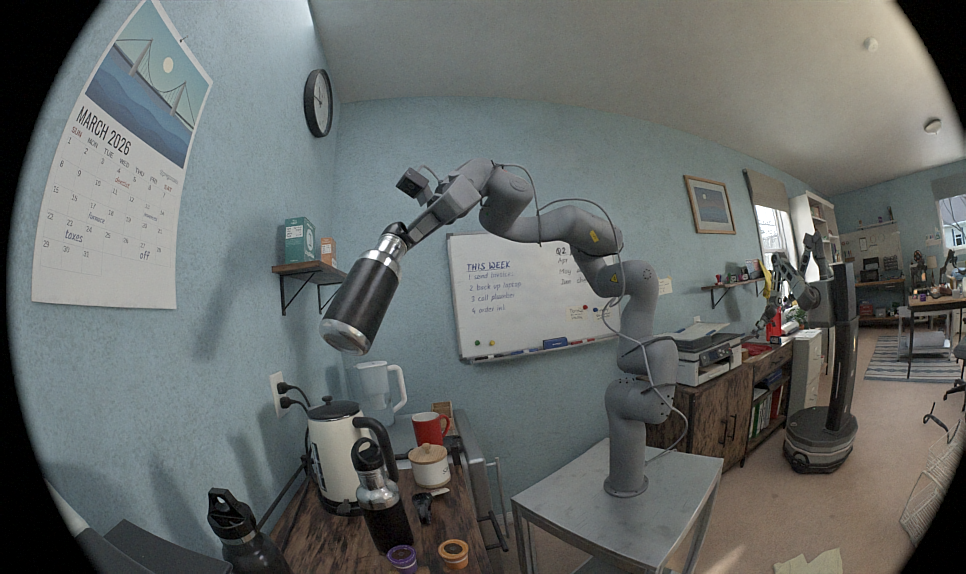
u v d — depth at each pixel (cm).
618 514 54.2
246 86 42.4
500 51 113.4
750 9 58.0
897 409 62.9
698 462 65.2
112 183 12.6
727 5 62.1
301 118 80.7
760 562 53.8
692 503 49.4
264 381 55.2
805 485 80.2
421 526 42.9
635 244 165.4
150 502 11.6
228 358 42.4
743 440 126.5
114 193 13.4
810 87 90.6
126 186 15.5
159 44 11.3
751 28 69.6
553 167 155.9
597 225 62.5
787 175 243.1
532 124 155.2
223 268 43.7
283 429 58.7
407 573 29.8
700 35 87.7
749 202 205.4
